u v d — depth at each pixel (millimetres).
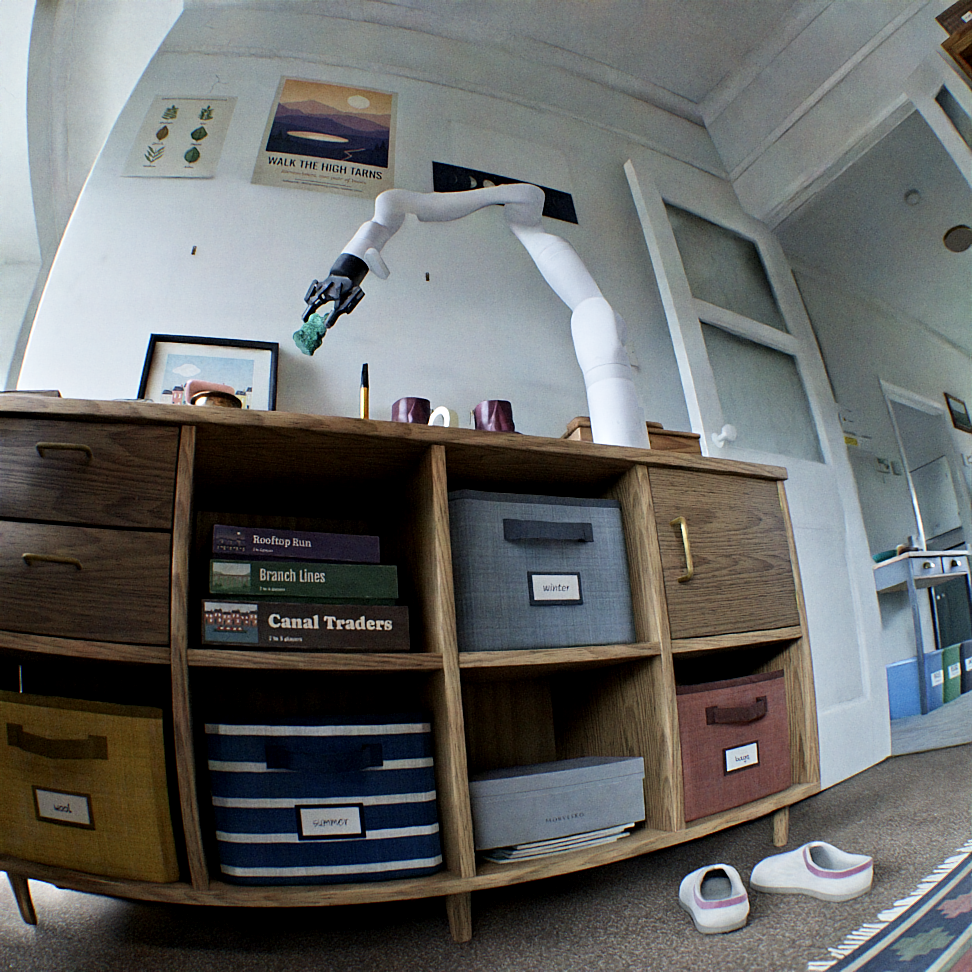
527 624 1001
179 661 756
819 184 2040
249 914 888
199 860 673
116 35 1718
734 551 1178
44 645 681
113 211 1340
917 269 3649
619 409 1181
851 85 1754
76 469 770
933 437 4853
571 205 1958
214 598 848
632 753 1083
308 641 869
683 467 1183
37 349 1169
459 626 972
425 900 1046
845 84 1782
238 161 1533
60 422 777
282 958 690
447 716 877
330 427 932
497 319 1679
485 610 982
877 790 1287
